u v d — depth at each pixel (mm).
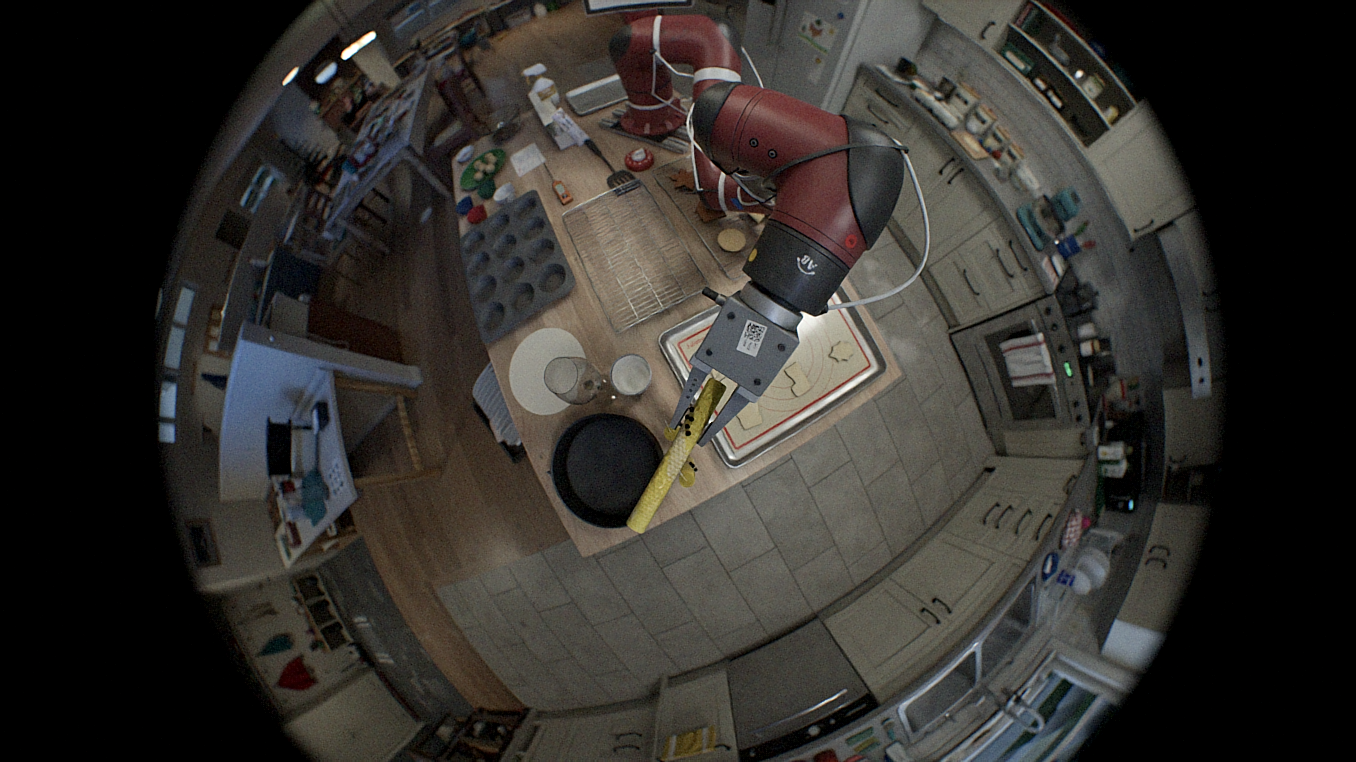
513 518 1477
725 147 211
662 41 369
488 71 2133
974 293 1222
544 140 759
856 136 152
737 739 705
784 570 1443
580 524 616
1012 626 595
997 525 959
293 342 573
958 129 822
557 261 657
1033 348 901
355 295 1685
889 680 657
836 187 175
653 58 414
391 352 1506
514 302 668
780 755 519
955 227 1156
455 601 1383
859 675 793
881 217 181
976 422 1534
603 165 734
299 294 1383
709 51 384
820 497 1494
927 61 777
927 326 1615
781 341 245
